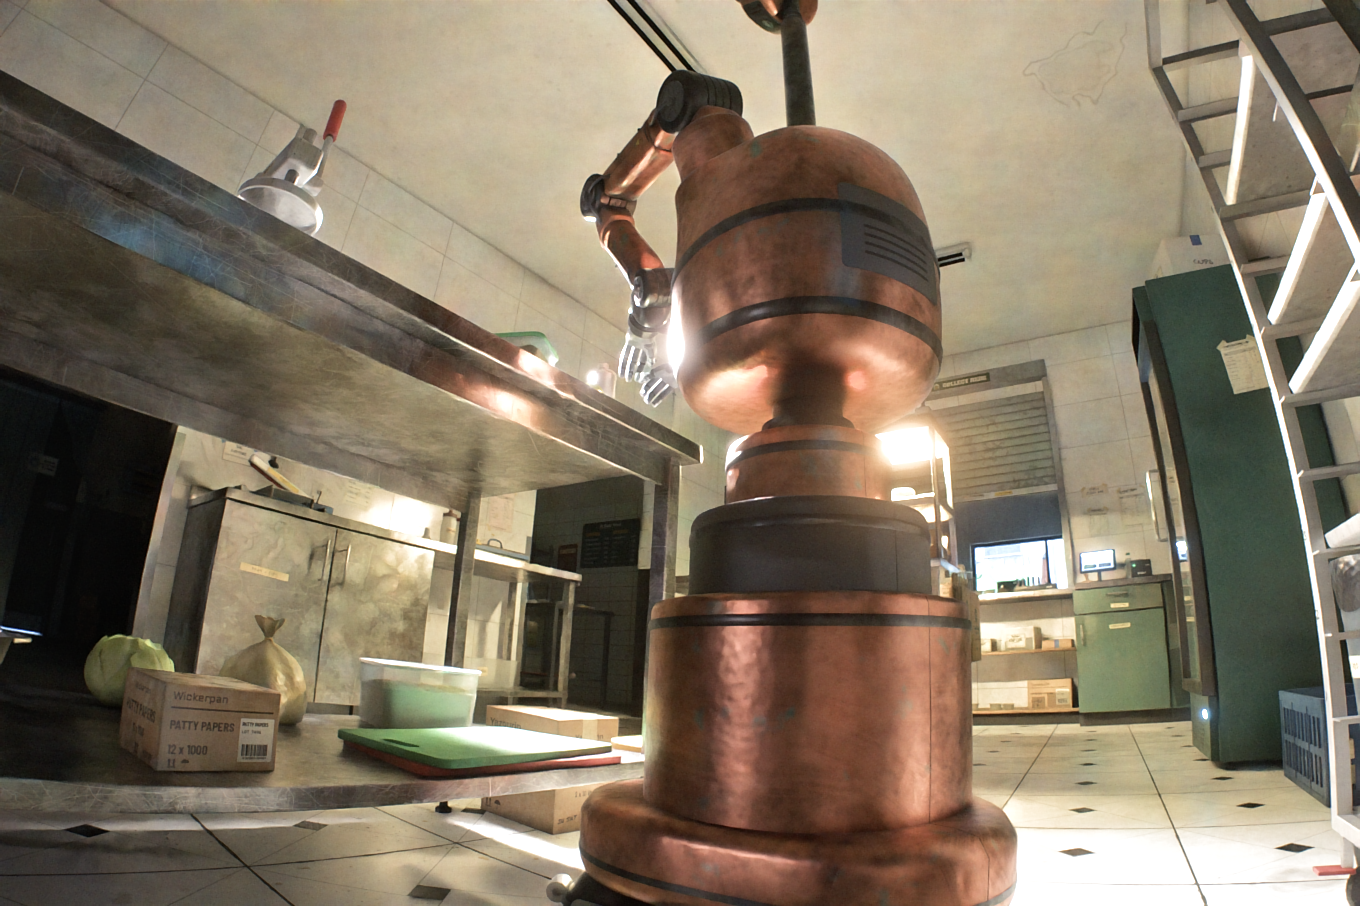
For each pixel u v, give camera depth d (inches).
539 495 301.79
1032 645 160.30
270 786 23.16
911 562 27.74
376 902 32.17
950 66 103.42
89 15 79.75
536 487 63.87
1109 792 64.88
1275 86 22.66
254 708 25.69
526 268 172.96
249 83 105.69
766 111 118.22
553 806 53.71
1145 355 96.00
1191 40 86.72
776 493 29.77
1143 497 163.97
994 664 174.52
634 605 252.65
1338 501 66.95
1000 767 90.87
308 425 48.96
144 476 191.51
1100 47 93.65
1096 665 140.00
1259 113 28.85
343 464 54.85
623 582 259.05
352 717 50.53
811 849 20.25
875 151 33.23
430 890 35.69
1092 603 145.04
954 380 203.10
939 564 106.86
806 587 26.19
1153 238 141.24
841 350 29.31
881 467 30.99
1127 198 129.42
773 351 29.84
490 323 159.83
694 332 32.97
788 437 30.39
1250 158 32.23
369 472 57.04
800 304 28.93
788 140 32.38
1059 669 163.83
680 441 52.19
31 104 16.91
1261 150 31.39
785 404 33.75
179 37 92.30
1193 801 54.50
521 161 133.03
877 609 24.19
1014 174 127.94
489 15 97.02
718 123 36.61
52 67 75.26
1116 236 142.81
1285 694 58.06
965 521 362.21
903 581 27.09
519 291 170.01
